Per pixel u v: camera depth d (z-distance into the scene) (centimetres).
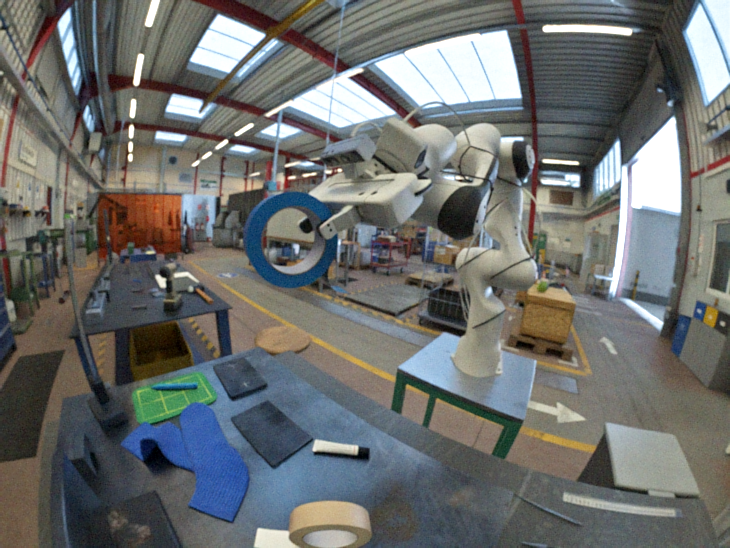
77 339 59.7
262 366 56.8
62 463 8.3
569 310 219.3
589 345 244.7
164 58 438.5
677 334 176.8
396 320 330.8
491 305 65.6
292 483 27.2
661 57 143.3
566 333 221.6
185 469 24.3
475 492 25.7
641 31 159.1
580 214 1079.3
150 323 87.0
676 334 179.4
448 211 37.8
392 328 302.9
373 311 361.2
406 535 20.1
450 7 328.5
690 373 121.8
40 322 143.5
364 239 1366.4
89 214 615.1
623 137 443.6
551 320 233.1
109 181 1010.7
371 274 638.1
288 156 1547.7
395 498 26.0
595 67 340.8
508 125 852.8
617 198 541.7
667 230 403.5
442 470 30.7
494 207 66.0
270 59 546.5
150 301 109.9
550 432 120.6
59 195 331.6
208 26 366.5
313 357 220.8
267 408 41.8
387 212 24.4
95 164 765.4
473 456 40.6
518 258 59.8
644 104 275.4
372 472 30.6
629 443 44.1
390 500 25.7
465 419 145.9
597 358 209.2
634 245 489.4
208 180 1563.2
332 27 437.0
